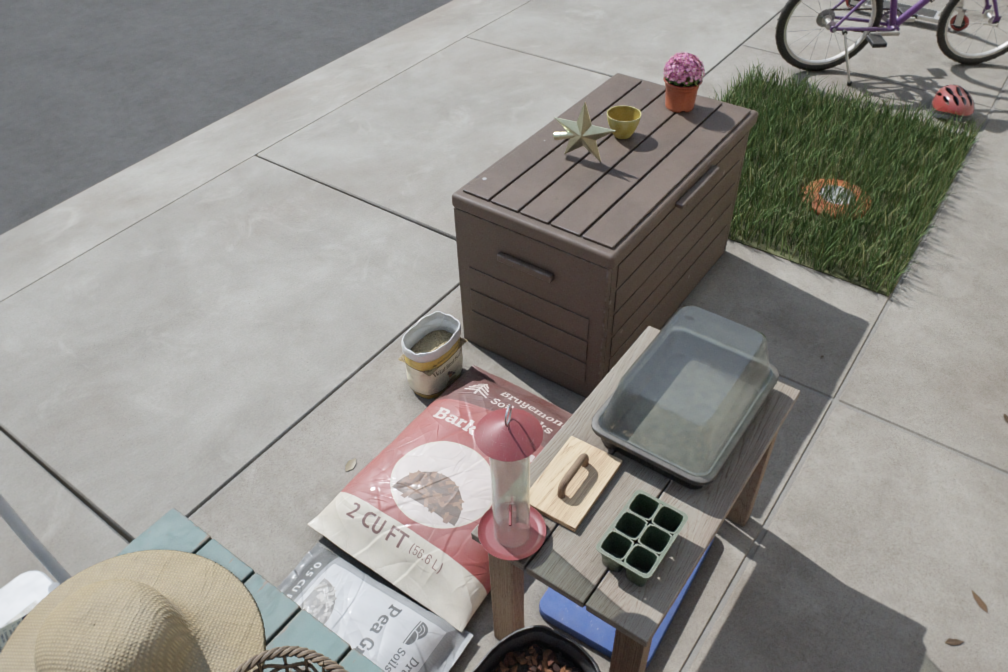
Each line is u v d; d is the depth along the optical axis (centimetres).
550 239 202.9
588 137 219.8
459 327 229.5
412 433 211.2
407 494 195.8
